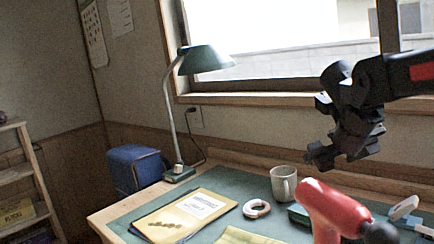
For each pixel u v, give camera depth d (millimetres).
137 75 1541
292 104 888
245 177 1000
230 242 659
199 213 797
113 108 1905
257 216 747
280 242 618
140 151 1244
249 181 966
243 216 769
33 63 1726
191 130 1328
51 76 1816
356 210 402
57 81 1848
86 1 1755
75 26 1899
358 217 395
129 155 1203
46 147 1820
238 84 1131
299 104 870
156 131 1552
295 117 906
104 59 1781
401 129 679
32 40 1707
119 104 1816
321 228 471
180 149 1437
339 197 440
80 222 2008
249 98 1007
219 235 704
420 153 659
